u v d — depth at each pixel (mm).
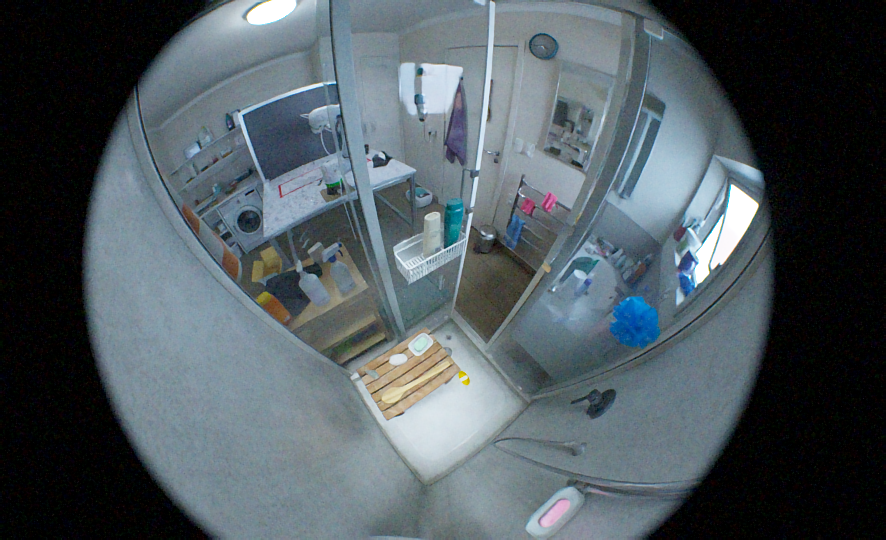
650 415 199
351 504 257
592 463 240
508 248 2103
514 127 1324
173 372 108
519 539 136
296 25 577
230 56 474
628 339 370
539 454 475
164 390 73
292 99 1351
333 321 1158
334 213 2704
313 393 587
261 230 2212
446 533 270
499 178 1740
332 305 873
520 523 193
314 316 833
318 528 118
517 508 261
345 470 379
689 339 214
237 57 572
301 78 1604
